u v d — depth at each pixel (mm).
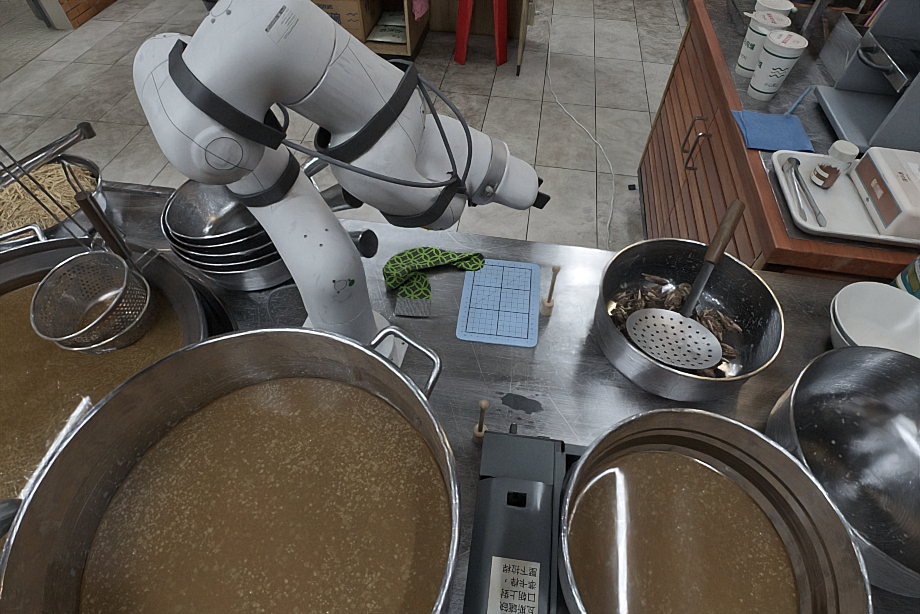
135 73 398
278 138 387
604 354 773
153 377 482
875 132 990
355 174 435
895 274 869
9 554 371
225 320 800
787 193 911
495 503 546
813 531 438
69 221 862
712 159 1279
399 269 860
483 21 3178
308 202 565
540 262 891
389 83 419
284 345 525
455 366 757
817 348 782
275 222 559
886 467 662
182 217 810
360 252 719
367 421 548
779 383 743
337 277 529
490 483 564
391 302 832
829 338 794
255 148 383
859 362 672
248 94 354
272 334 508
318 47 358
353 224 947
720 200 1193
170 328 748
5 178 930
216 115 347
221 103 343
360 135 413
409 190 462
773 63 1095
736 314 798
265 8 328
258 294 840
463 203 535
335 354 526
